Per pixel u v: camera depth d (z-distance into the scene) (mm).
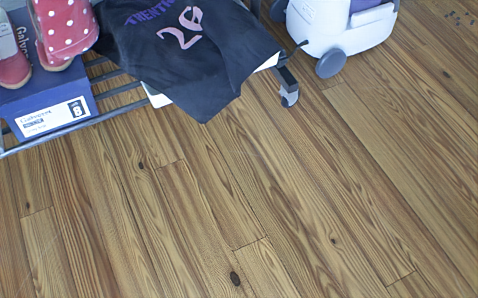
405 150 1162
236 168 1126
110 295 936
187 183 1100
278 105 1248
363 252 997
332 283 956
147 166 1128
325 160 1142
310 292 944
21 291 935
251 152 1155
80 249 996
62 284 947
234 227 1032
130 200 1071
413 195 1083
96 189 1088
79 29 653
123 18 1087
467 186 1098
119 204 1064
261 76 1313
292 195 1082
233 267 976
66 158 1140
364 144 1172
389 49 1388
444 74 1328
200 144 1169
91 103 961
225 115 1226
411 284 953
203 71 1000
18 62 876
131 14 1087
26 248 994
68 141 1172
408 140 1181
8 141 1171
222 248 1002
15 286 941
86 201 1068
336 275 966
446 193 1086
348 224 1038
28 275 957
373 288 949
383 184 1101
